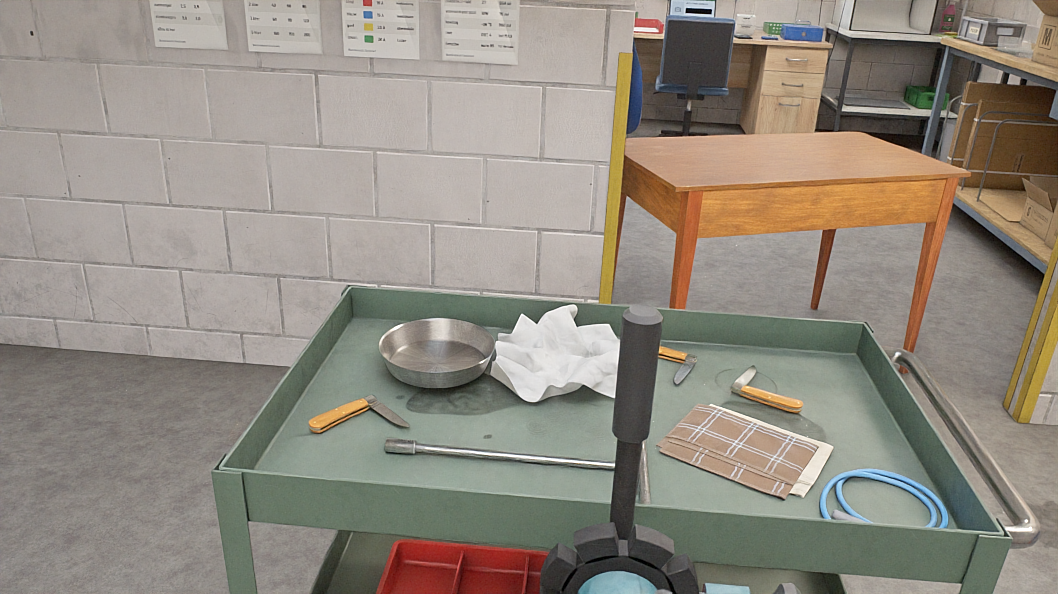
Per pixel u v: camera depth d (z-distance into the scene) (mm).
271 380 2581
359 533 1263
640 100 2395
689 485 857
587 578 579
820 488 861
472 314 1169
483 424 947
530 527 767
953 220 4391
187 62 2278
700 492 847
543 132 2281
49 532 1905
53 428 2291
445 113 2277
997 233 3760
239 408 2426
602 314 1152
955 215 4475
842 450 927
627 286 3384
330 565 1161
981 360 2901
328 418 924
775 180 2328
